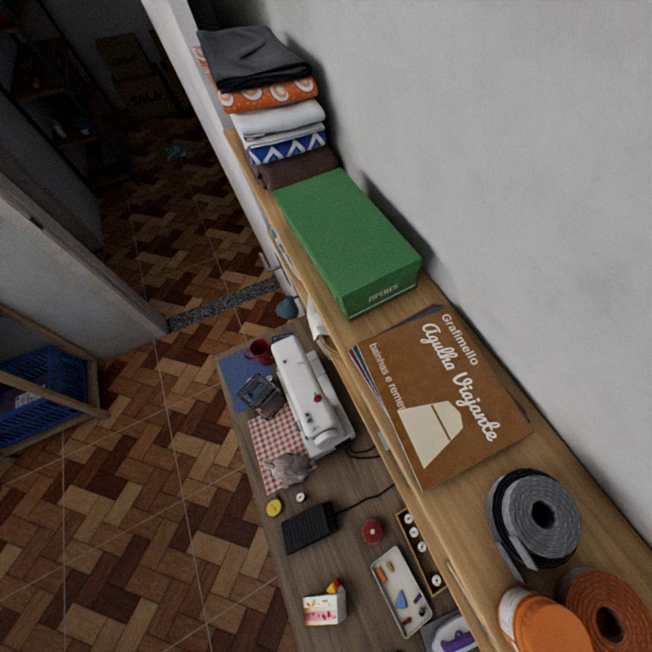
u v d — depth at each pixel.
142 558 1.612
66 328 1.893
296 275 0.923
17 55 2.862
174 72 3.757
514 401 0.398
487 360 0.442
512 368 0.421
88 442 1.913
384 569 0.980
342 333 0.466
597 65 0.191
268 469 1.133
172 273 2.618
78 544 1.645
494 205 0.320
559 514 0.302
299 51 0.615
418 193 0.444
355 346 0.441
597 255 0.243
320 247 0.462
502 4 0.226
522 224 0.298
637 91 0.179
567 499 0.308
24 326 1.721
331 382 1.308
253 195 0.956
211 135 1.264
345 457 1.155
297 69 0.526
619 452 0.313
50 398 1.662
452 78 0.297
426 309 0.481
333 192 0.529
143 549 1.632
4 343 1.777
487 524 0.340
